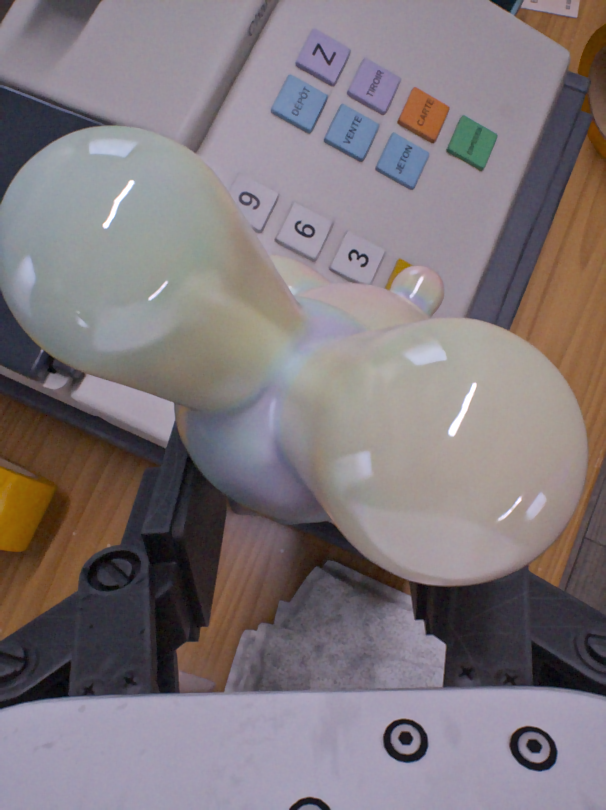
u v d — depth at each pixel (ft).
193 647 1.608
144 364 0.264
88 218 0.230
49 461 1.709
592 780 0.235
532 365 0.225
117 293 0.236
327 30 1.330
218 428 0.355
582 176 1.848
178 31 1.243
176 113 1.206
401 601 1.607
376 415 0.222
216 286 0.256
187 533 0.400
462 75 1.385
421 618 0.428
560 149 1.503
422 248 1.324
